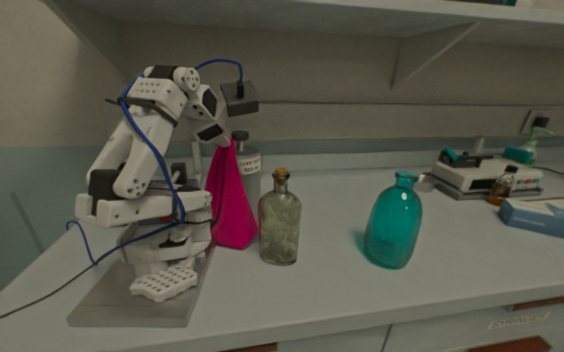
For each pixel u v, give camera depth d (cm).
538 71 80.0
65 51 56.4
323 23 52.0
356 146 80.3
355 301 33.4
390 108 71.2
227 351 31.4
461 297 34.5
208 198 32.6
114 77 60.3
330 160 79.0
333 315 31.3
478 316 43.2
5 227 71.7
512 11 43.8
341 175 76.0
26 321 29.4
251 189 44.3
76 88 59.9
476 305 35.9
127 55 58.8
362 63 69.2
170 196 27.0
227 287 35.0
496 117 79.0
